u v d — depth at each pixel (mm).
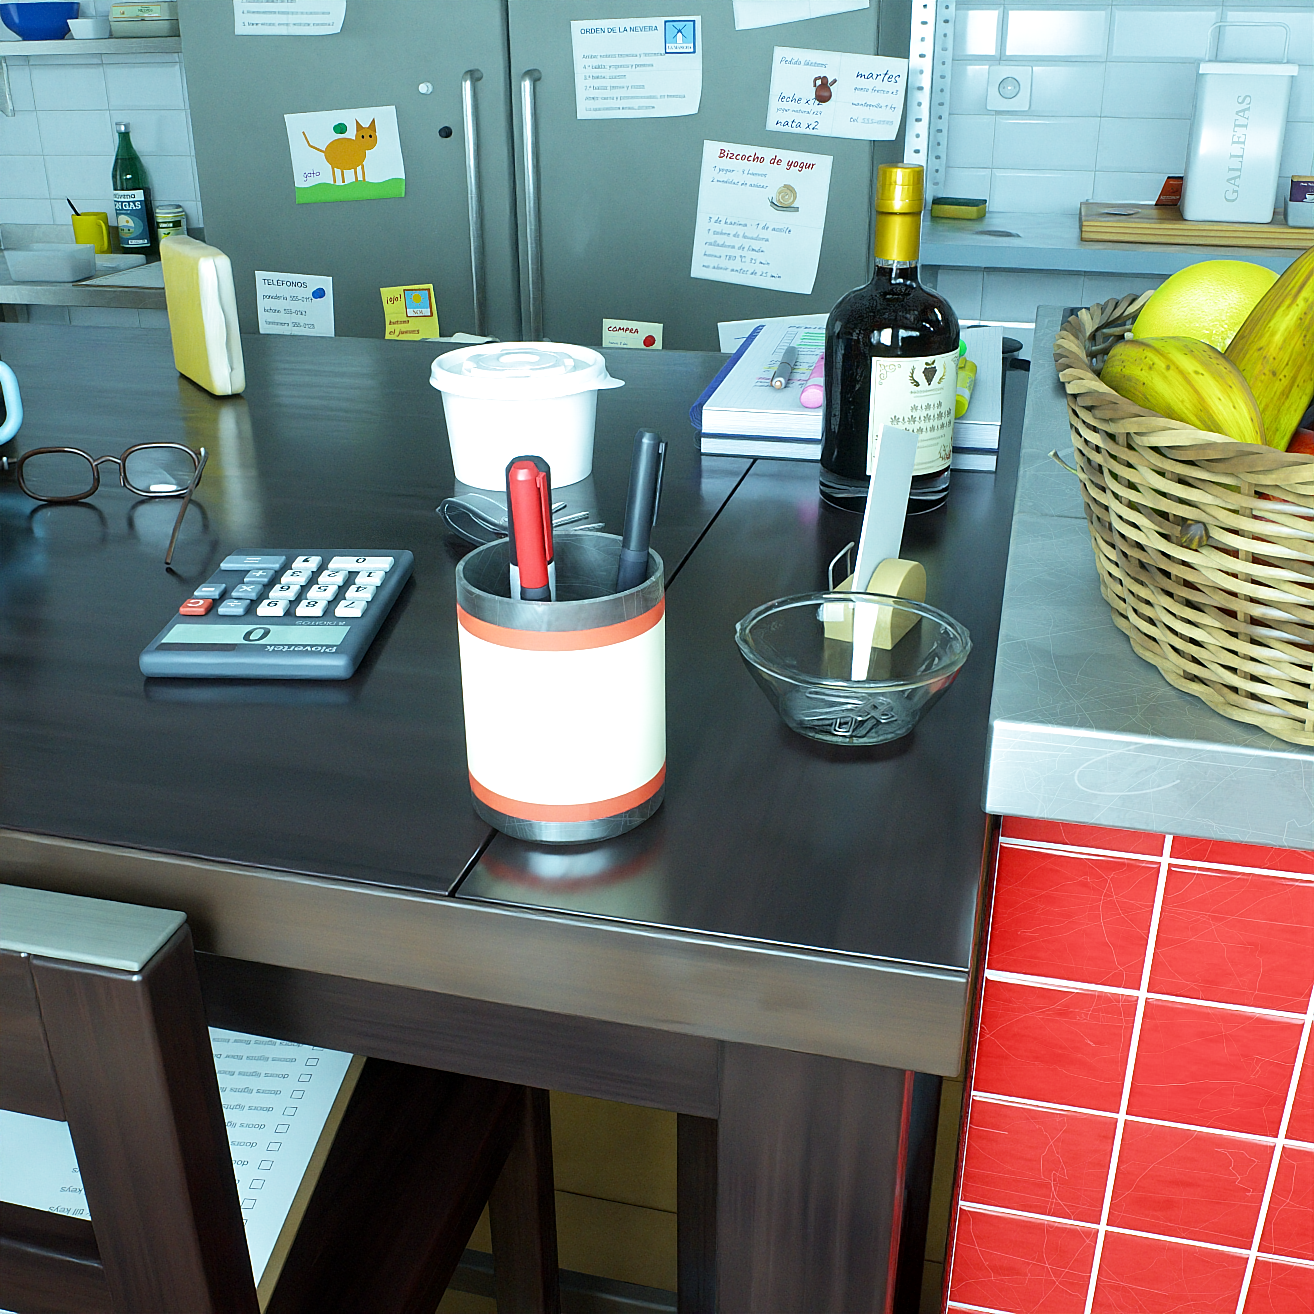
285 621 714
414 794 583
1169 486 488
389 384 1224
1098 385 529
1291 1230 704
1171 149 2762
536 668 514
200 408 1157
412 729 636
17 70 3314
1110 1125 707
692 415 1041
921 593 738
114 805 576
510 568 550
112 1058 517
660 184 2341
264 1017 647
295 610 727
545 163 2376
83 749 621
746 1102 575
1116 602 582
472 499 863
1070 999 684
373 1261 789
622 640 518
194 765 607
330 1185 841
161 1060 515
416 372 1264
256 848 546
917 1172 1495
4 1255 594
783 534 867
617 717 529
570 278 2444
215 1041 953
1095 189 2828
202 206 2564
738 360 1152
